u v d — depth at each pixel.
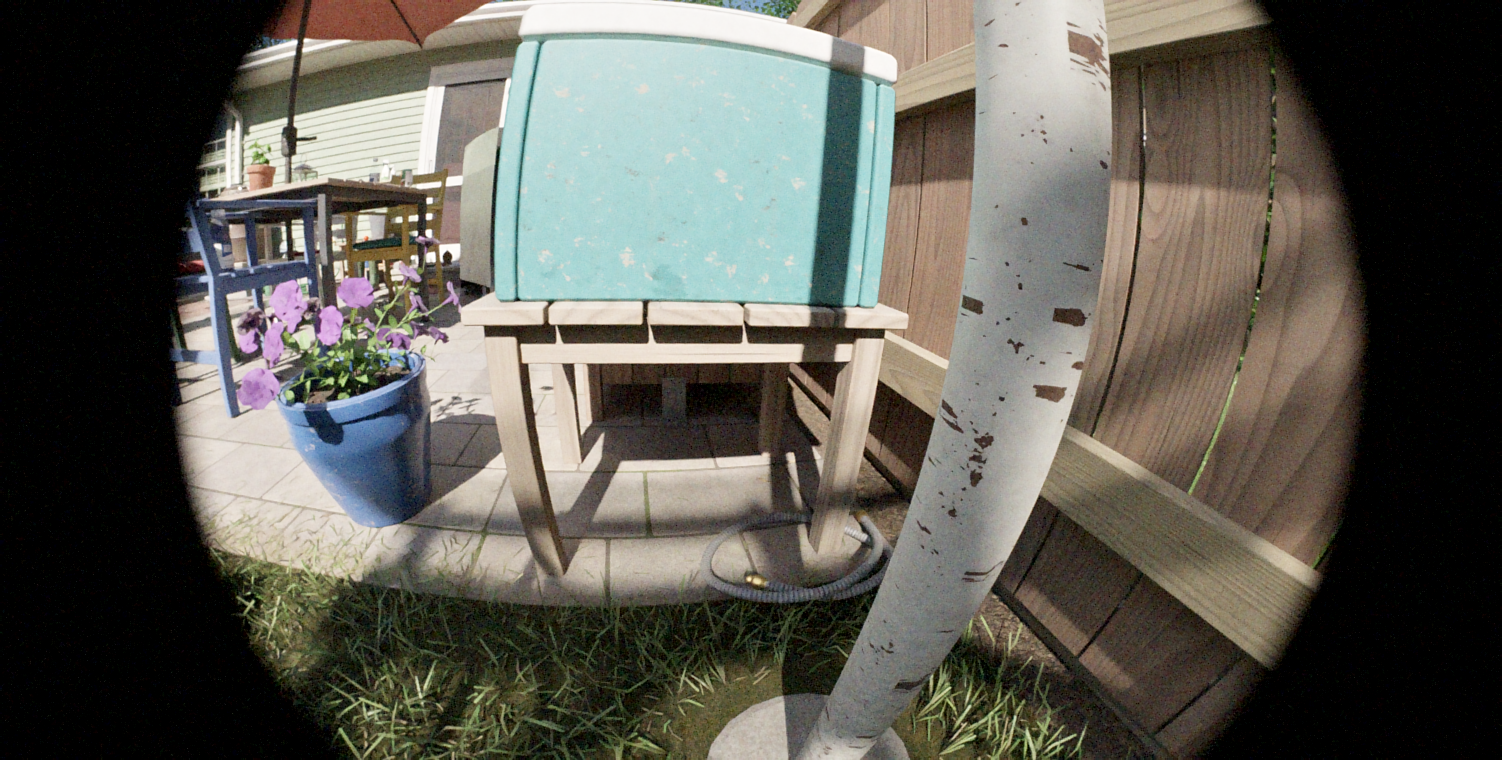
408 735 0.170
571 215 0.356
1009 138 0.087
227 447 0.371
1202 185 0.214
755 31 0.343
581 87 0.316
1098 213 0.080
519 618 0.357
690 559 0.559
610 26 0.299
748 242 0.419
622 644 0.383
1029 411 0.096
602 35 0.306
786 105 0.384
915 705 0.318
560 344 0.397
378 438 0.387
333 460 0.328
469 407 0.893
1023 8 0.070
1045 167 0.081
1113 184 0.319
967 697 0.301
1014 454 0.100
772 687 0.352
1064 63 0.069
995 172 0.094
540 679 0.300
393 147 2.584
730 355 0.459
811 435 1.010
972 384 0.108
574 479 0.708
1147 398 0.296
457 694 0.239
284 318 0.243
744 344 0.461
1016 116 0.083
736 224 0.409
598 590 0.462
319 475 0.328
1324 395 0.115
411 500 0.467
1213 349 0.221
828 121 0.402
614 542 0.565
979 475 0.107
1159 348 0.283
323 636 0.209
